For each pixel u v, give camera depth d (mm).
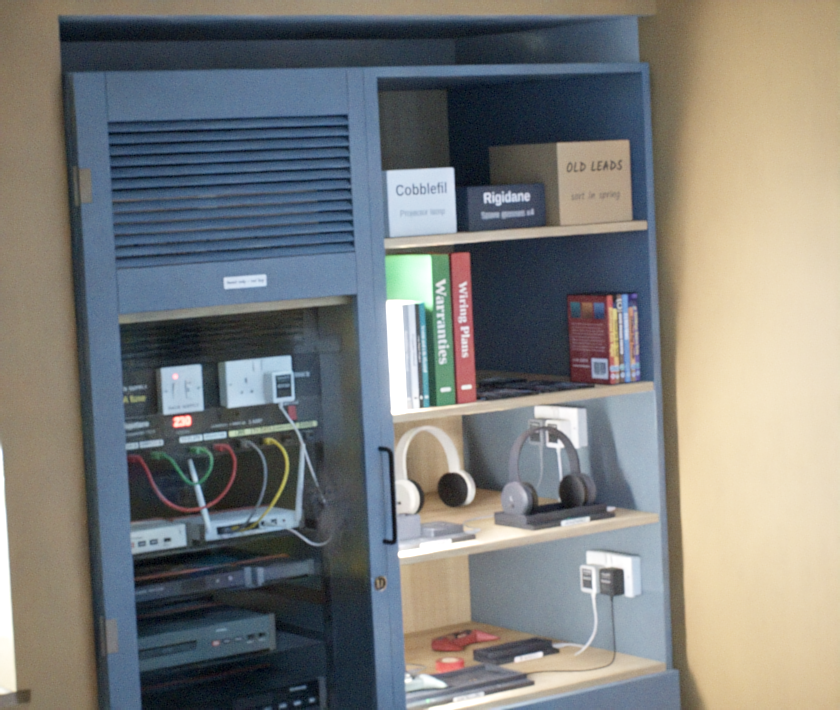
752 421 4768
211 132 4251
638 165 4899
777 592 4750
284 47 5200
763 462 4752
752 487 4784
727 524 4854
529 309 5238
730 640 4877
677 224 4902
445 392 4624
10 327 4053
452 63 5475
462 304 4641
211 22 4479
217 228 4356
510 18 4797
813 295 4598
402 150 5354
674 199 4903
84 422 4137
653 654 4991
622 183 4866
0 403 4047
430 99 5395
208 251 4345
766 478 4749
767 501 4752
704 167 4821
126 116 4131
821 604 4651
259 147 4295
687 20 4825
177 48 5040
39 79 4069
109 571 4142
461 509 5130
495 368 5358
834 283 4549
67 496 4130
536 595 5305
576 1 4773
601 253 5020
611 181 4850
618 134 4943
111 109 4113
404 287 4670
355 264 4431
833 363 4569
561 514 4854
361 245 4436
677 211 4899
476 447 5443
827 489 4611
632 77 4891
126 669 4169
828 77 4517
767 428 4734
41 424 4095
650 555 4972
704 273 4847
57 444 4114
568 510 4865
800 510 4677
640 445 4969
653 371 4915
